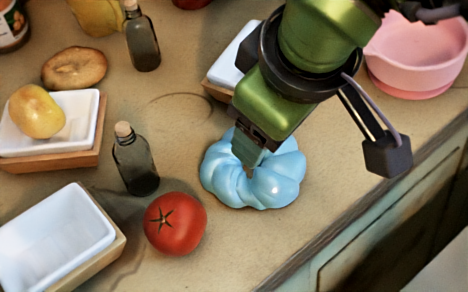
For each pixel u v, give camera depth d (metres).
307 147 0.677
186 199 0.581
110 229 0.578
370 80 0.731
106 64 0.790
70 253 0.597
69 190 0.616
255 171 0.623
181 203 0.576
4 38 0.814
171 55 0.798
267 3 0.845
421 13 0.283
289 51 0.369
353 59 0.395
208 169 0.632
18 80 0.800
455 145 0.770
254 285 0.578
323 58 0.356
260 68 0.408
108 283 0.597
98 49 0.822
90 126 0.666
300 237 0.606
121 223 0.639
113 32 0.839
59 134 0.700
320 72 0.375
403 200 0.763
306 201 0.632
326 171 0.653
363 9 0.303
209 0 0.848
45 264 0.592
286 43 0.368
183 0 0.832
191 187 0.659
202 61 0.784
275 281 0.596
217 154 0.640
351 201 0.626
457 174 0.867
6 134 0.682
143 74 0.781
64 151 0.664
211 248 0.609
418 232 0.909
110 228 0.579
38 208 0.604
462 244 0.688
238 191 0.617
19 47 0.843
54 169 0.691
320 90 0.380
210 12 0.846
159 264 0.604
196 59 0.788
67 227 0.613
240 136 0.474
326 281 0.744
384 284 0.957
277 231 0.613
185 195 0.588
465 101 0.694
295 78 0.386
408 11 0.285
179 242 0.569
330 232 0.619
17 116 0.650
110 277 0.601
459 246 0.687
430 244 1.029
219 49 0.796
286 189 0.607
